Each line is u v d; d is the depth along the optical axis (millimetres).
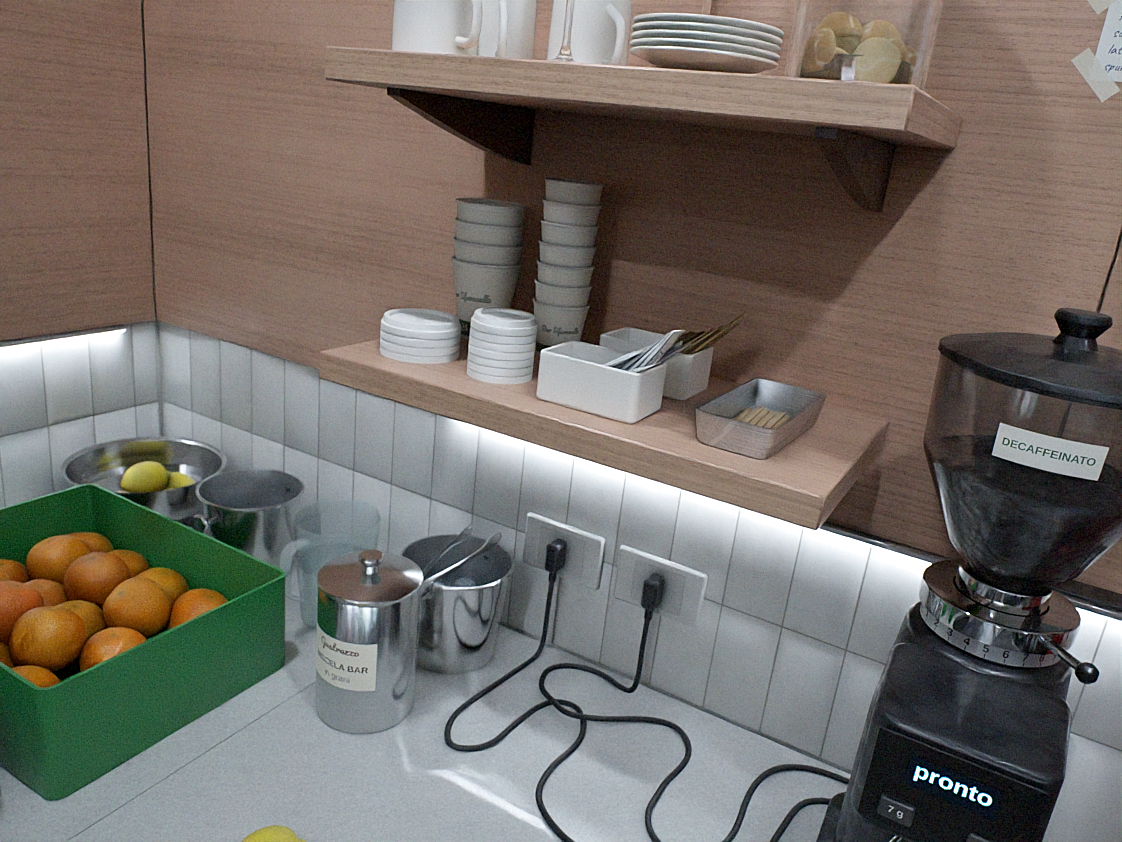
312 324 1266
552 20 851
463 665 1095
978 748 591
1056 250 772
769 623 1015
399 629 950
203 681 962
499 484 1167
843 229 860
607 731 1026
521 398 809
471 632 1077
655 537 1061
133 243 1382
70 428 1378
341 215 1191
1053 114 751
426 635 1078
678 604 1055
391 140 1119
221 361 1407
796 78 598
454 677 1094
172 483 1393
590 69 672
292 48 1169
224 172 1289
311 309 1260
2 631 961
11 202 1208
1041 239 776
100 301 1358
